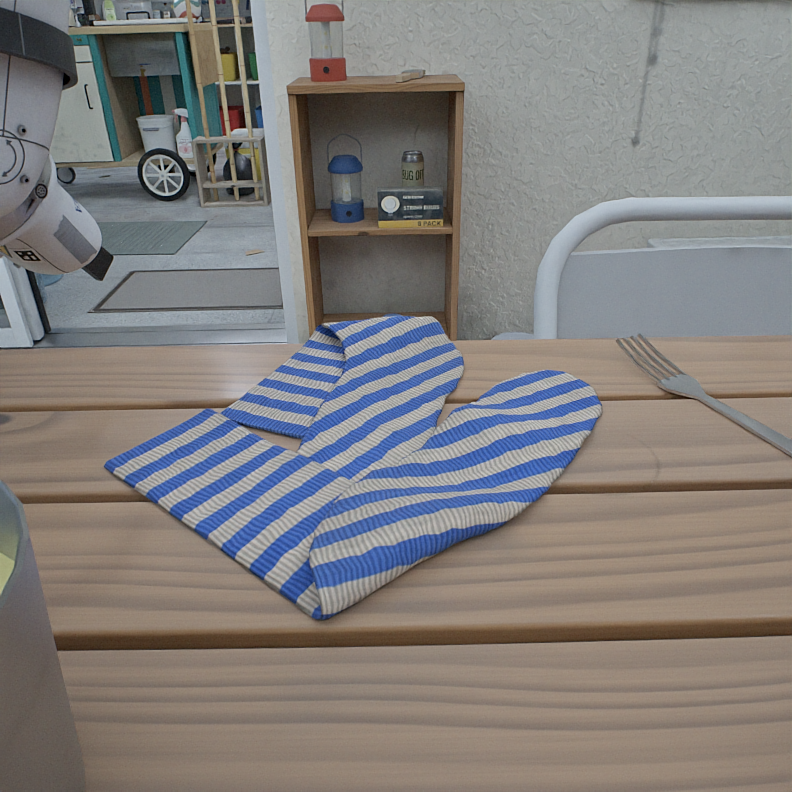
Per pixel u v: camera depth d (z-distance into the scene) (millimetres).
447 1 1653
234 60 5304
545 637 250
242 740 209
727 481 323
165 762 203
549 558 277
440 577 269
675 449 344
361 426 359
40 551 285
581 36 1696
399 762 202
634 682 225
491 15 1670
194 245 3108
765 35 1697
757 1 1657
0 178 295
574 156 1847
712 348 445
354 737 209
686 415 372
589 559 276
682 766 199
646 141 1829
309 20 1538
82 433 366
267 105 1785
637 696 220
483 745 206
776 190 1900
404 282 2030
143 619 252
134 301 2493
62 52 292
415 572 271
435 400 384
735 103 1780
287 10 1659
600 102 1777
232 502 306
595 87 1757
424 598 259
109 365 437
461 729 211
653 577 267
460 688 224
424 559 270
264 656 237
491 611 253
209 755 205
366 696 222
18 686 145
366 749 206
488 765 201
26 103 292
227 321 2328
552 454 333
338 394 385
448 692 223
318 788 195
